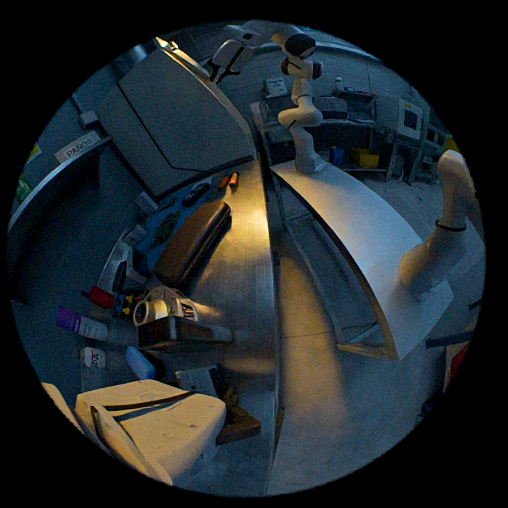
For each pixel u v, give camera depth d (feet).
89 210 1.058
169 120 1.146
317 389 1.904
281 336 2.898
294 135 1.729
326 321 2.712
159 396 0.212
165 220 1.497
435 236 0.376
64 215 0.676
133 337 0.767
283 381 2.274
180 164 1.824
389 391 1.014
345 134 4.122
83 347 0.665
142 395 0.182
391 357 0.597
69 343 0.514
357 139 4.100
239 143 1.592
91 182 1.000
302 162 2.108
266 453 0.194
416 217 2.699
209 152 1.700
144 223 1.881
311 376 2.139
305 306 3.089
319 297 3.075
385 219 1.196
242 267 0.797
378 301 0.856
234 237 0.948
